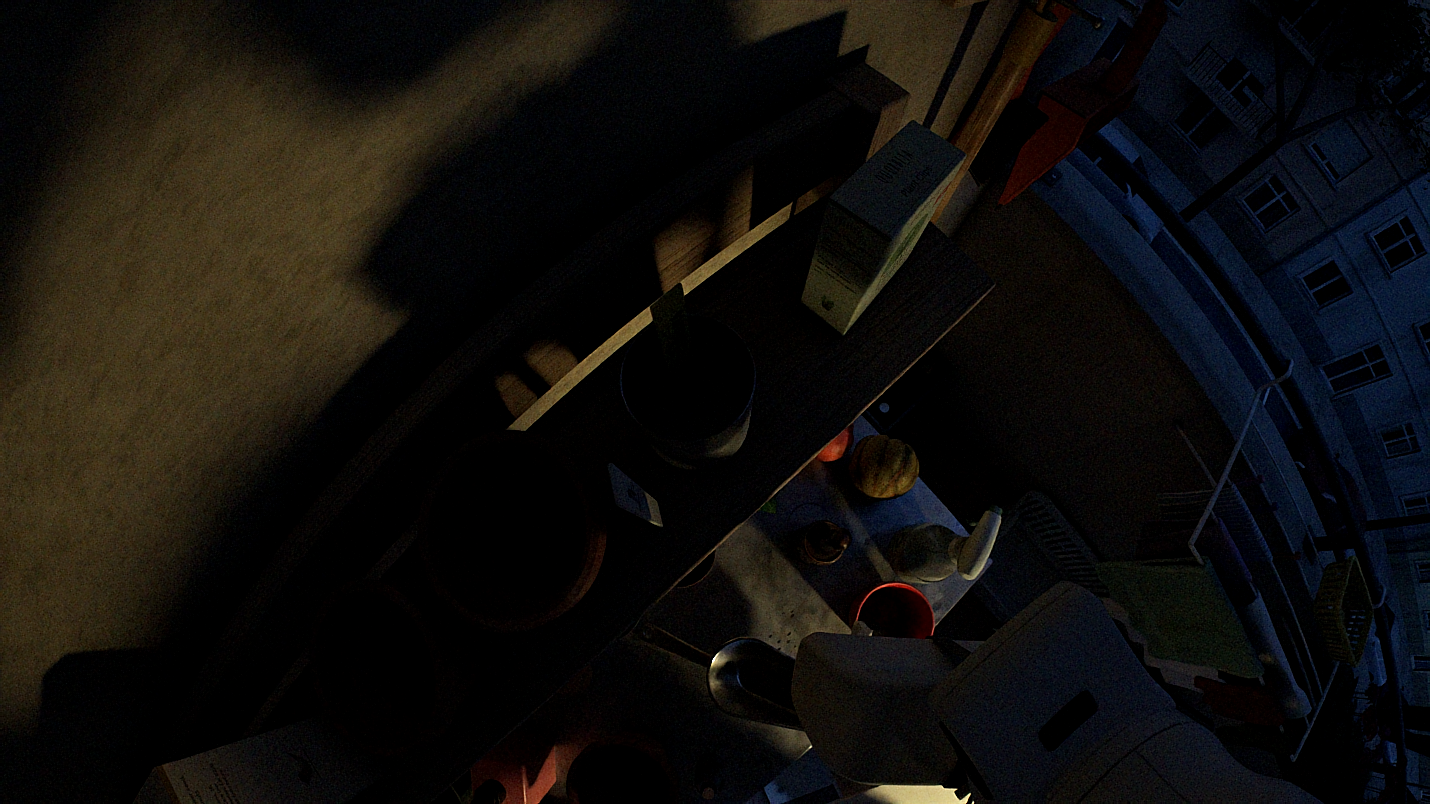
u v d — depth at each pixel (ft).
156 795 0.327
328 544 0.689
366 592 0.688
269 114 0.254
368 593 0.706
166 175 0.199
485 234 0.631
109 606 0.366
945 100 1.281
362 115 0.342
